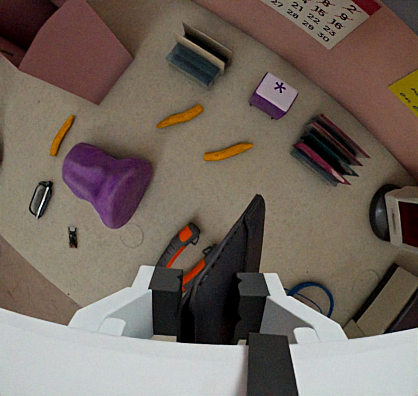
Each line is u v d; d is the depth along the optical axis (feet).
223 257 0.295
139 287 0.275
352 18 0.667
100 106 1.312
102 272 1.421
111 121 1.321
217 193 1.358
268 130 1.316
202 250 1.395
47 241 1.407
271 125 1.312
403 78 0.734
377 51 0.726
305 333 0.214
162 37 1.262
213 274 0.263
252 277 0.312
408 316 1.085
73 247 1.398
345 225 1.368
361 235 1.373
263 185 1.350
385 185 1.317
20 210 1.388
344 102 1.236
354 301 1.423
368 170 1.329
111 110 1.314
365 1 0.560
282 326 0.257
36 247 1.414
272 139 1.321
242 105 1.303
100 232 1.393
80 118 1.320
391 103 0.928
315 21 0.813
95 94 1.209
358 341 0.169
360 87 1.008
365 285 1.410
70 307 4.142
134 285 0.277
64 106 1.312
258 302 0.280
